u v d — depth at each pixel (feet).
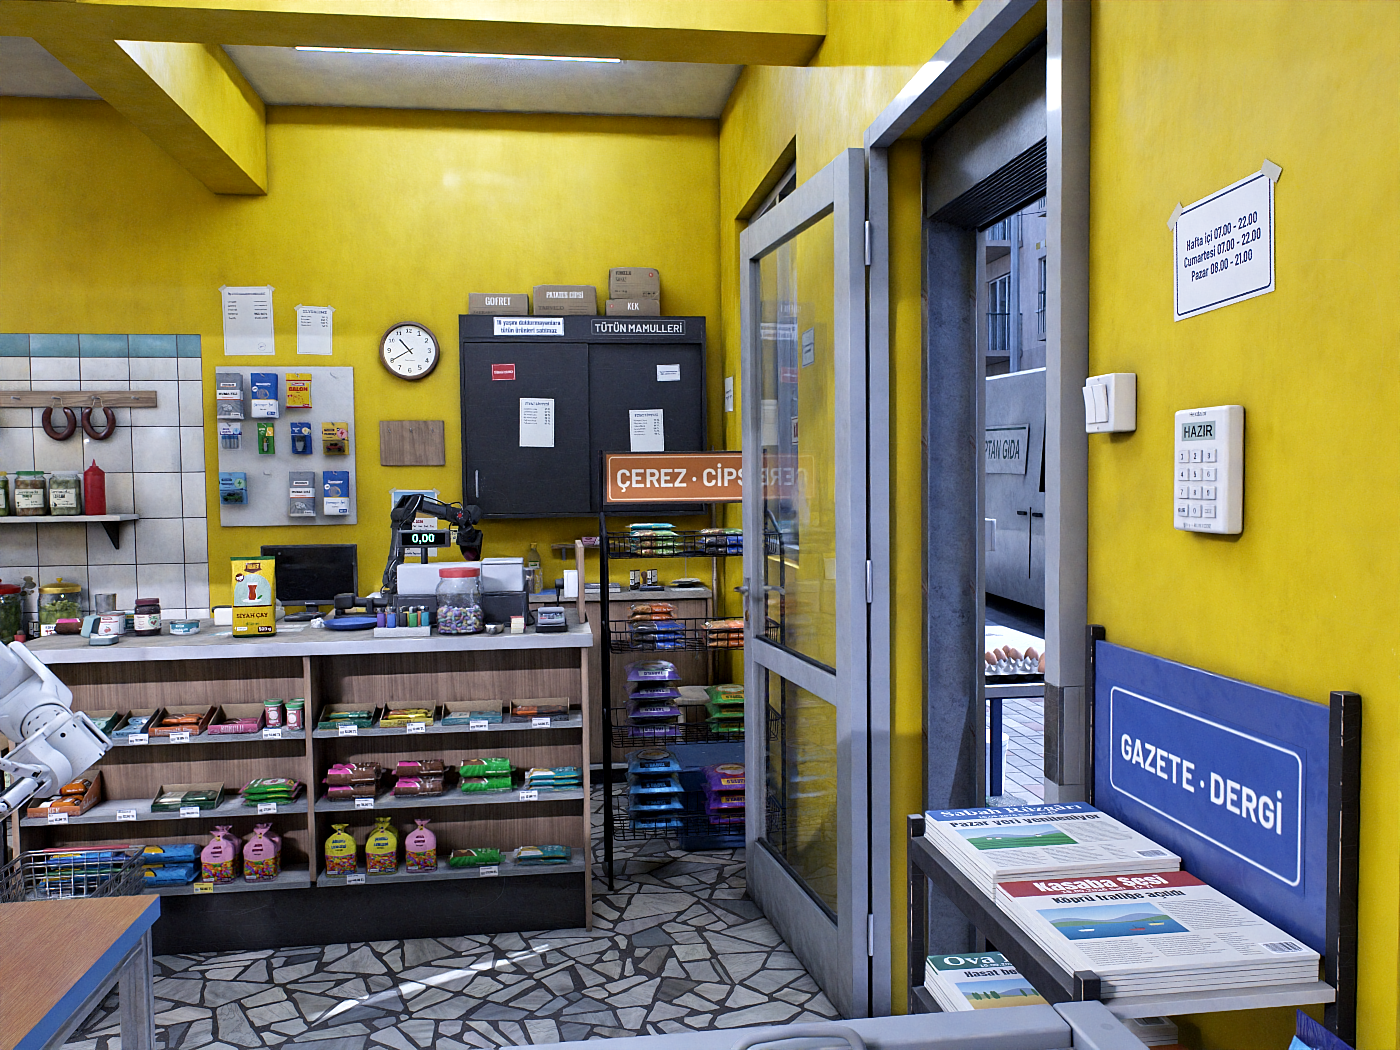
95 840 10.799
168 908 10.479
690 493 12.860
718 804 12.227
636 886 12.127
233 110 14.295
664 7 10.184
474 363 15.897
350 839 10.664
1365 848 3.664
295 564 15.780
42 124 15.562
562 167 16.549
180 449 16.010
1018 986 4.966
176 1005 9.494
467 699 11.215
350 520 16.341
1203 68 4.483
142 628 10.822
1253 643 4.230
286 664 10.962
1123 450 5.161
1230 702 4.282
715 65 14.664
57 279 15.684
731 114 15.705
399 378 16.377
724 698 12.277
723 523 17.102
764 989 9.659
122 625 10.858
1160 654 4.878
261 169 15.659
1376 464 3.584
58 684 6.664
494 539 16.674
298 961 10.330
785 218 10.057
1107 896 4.264
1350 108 3.671
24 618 15.831
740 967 10.097
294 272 16.108
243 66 14.509
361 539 16.414
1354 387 3.676
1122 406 5.023
